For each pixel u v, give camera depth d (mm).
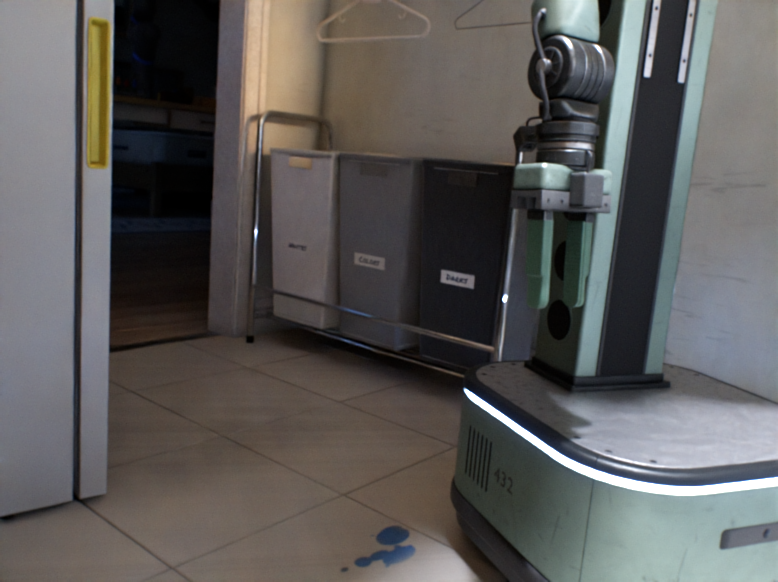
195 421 1507
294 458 1367
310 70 2241
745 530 822
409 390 1829
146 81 3683
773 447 880
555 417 921
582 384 1047
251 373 1858
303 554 1043
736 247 1553
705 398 1058
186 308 2523
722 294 1579
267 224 2217
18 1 940
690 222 1610
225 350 2047
